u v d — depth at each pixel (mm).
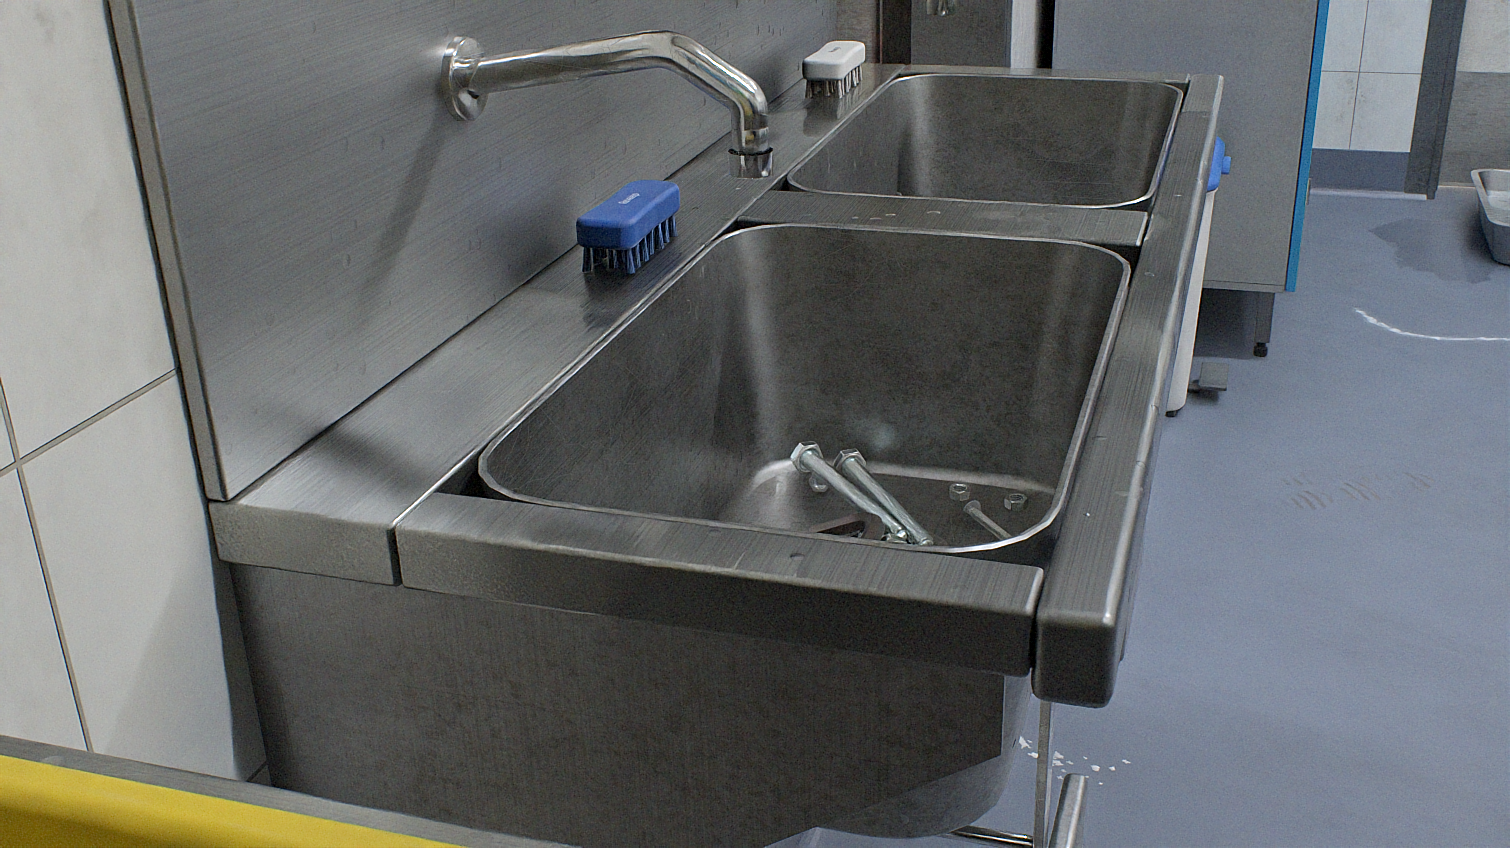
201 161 611
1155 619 2155
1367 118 3934
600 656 630
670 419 891
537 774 667
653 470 866
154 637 630
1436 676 2007
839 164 1223
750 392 1008
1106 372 756
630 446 837
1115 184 1390
